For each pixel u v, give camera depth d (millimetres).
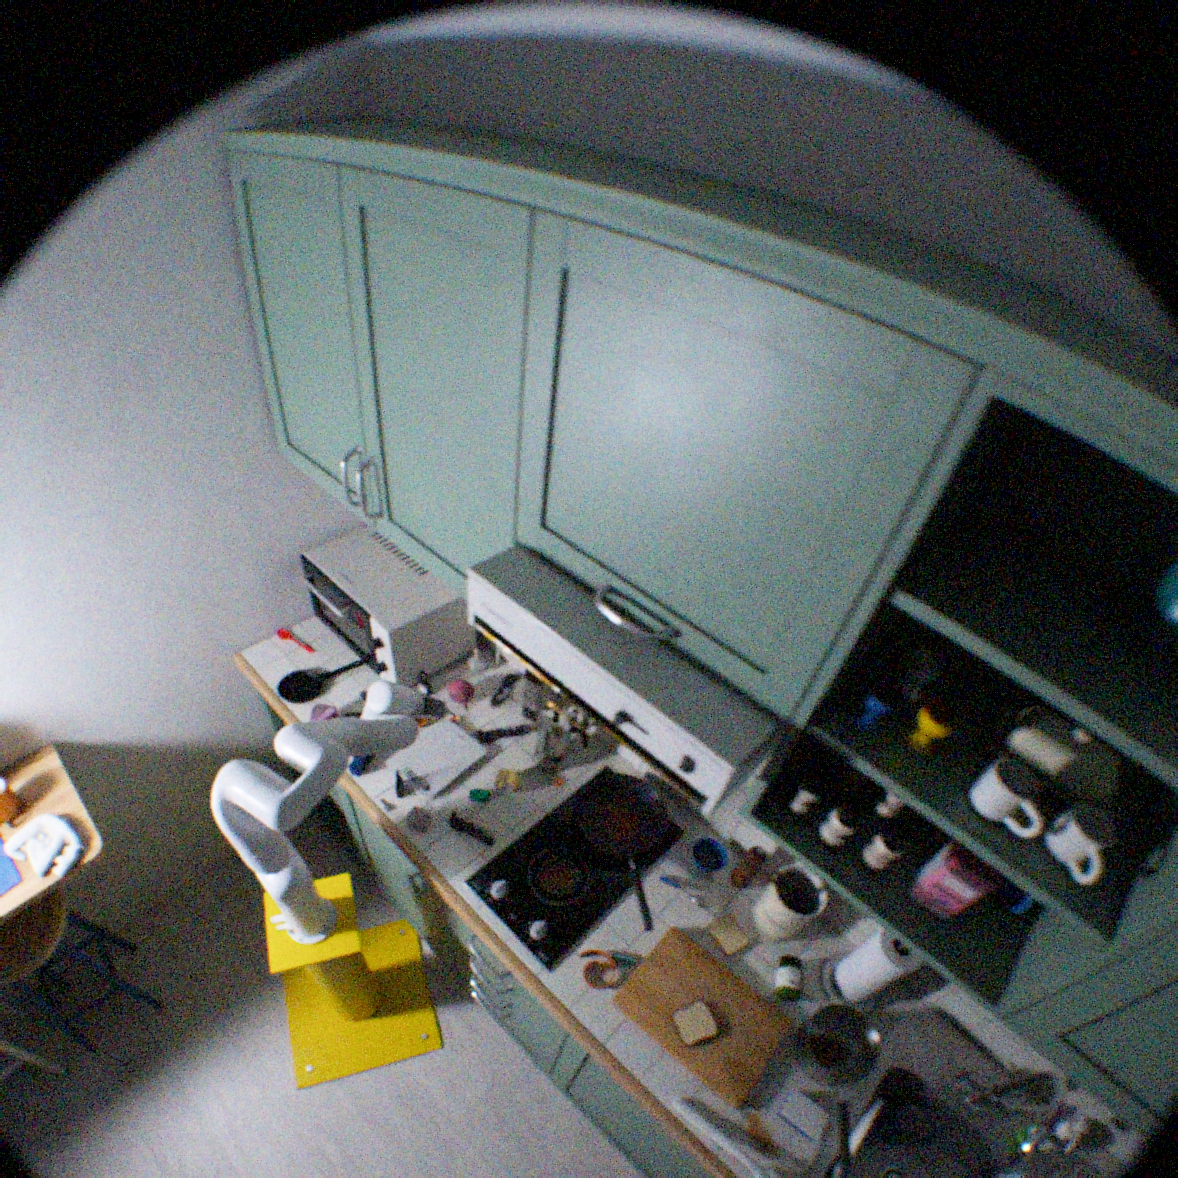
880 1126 1318
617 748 1739
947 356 485
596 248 657
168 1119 1743
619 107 839
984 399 484
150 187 982
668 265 613
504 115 971
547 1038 1583
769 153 747
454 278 838
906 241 635
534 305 760
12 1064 1563
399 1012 2051
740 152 770
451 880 1450
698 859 1544
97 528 1329
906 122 614
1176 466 402
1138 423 404
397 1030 2013
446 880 1450
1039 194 564
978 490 768
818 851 949
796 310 552
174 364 1246
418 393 1034
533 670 1003
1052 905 684
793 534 689
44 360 1045
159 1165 1653
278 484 1619
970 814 748
